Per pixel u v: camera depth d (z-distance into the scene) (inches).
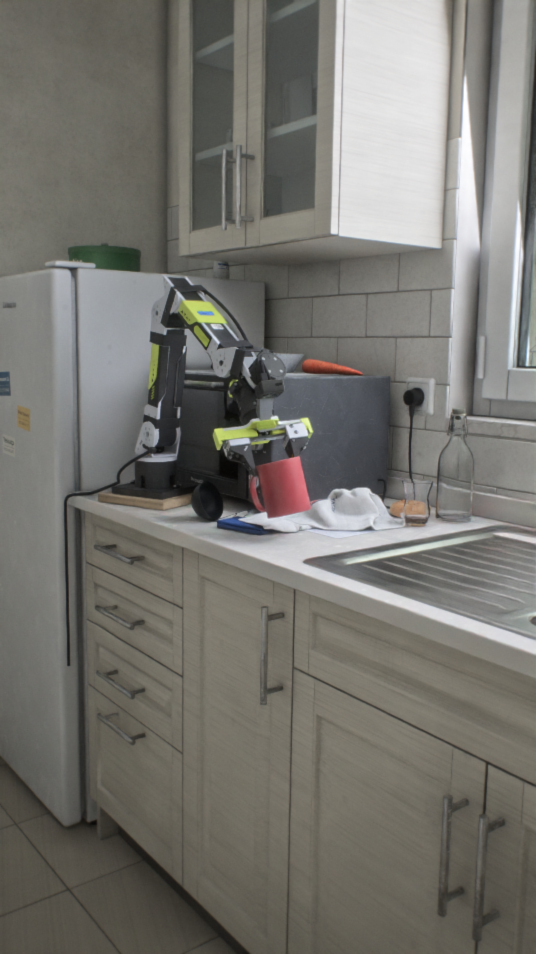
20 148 94.45
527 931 41.86
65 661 80.88
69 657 79.10
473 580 50.60
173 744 68.84
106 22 98.51
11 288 83.02
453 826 44.85
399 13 65.10
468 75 68.88
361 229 65.65
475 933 41.92
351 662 50.85
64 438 77.82
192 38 77.02
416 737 46.54
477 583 49.96
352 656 50.59
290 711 55.67
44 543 81.41
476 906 41.72
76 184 98.89
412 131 67.53
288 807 56.71
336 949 53.83
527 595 47.65
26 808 89.84
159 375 70.32
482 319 72.82
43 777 86.66
